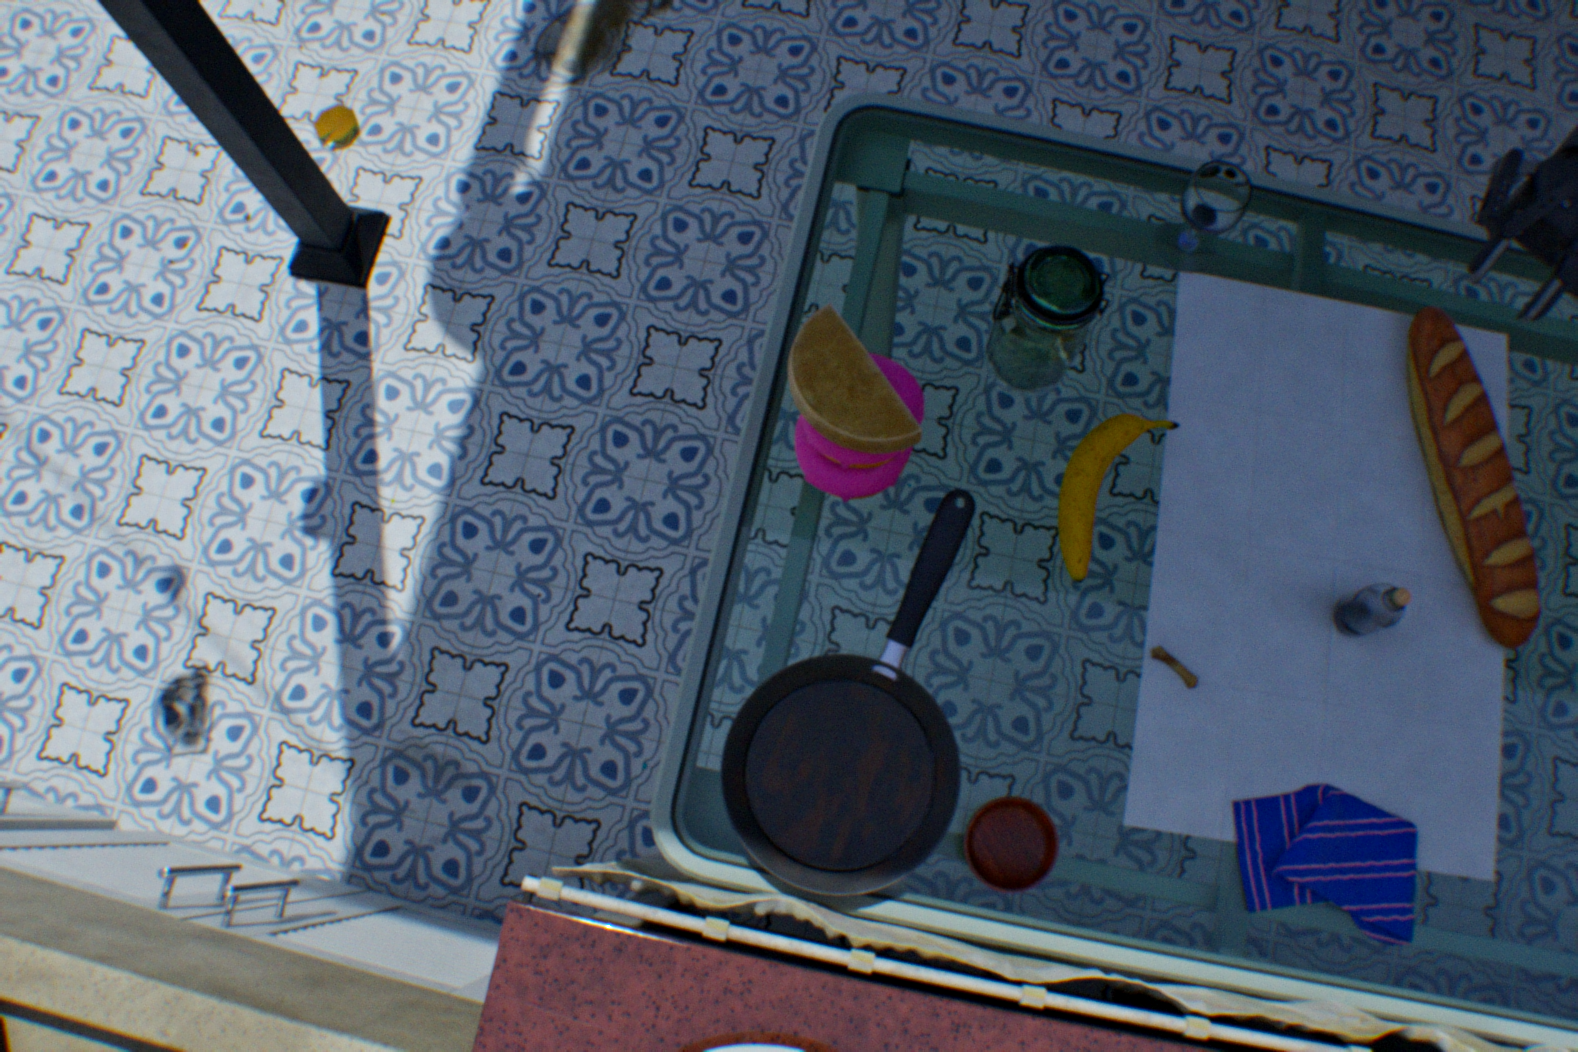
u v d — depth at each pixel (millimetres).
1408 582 1036
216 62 1447
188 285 1964
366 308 1950
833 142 1147
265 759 1759
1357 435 1071
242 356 1929
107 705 1779
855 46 2080
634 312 1945
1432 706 1007
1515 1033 934
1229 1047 1202
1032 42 2084
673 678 1792
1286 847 973
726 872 973
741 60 2072
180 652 1801
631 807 1743
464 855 1725
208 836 1729
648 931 797
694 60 2072
